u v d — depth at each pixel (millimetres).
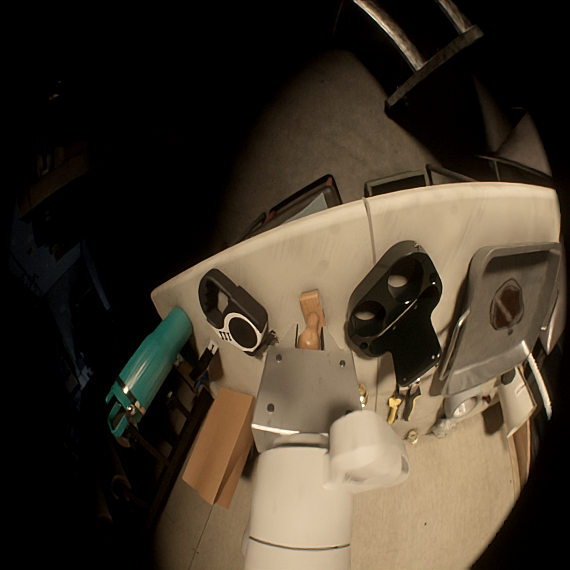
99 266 2481
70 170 133
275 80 620
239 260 270
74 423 1776
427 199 150
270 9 383
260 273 269
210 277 264
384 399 325
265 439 118
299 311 280
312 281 249
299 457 84
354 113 611
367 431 57
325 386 138
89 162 189
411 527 200
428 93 399
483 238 126
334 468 59
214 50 436
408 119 521
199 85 538
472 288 143
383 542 212
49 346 1450
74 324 2668
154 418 910
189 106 599
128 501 246
